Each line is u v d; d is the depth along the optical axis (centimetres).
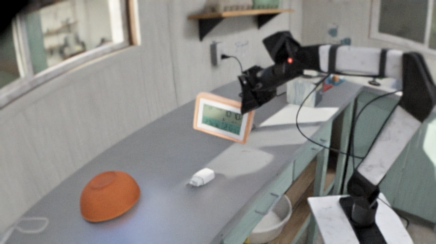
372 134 176.5
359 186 66.4
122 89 95.3
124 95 97.5
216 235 67.3
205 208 73.6
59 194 80.5
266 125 108.1
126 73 93.3
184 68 119.5
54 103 71.6
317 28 196.1
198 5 105.8
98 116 90.9
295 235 156.3
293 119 112.6
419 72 42.2
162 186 80.7
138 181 83.0
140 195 78.0
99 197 68.1
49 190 82.9
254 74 65.8
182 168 87.1
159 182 82.2
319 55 53.5
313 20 192.5
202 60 127.3
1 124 56.2
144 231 68.0
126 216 71.9
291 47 54.6
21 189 71.7
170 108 123.5
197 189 79.3
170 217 71.4
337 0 171.5
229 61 145.6
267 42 58.8
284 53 59.6
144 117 112.0
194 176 80.2
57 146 79.8
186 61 118.4
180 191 78.8
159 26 94.7
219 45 125.9
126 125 105.1
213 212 72.5
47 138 74.7
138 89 102.4
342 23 184.0
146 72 101.7
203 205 74.5
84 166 91.9
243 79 65.8
